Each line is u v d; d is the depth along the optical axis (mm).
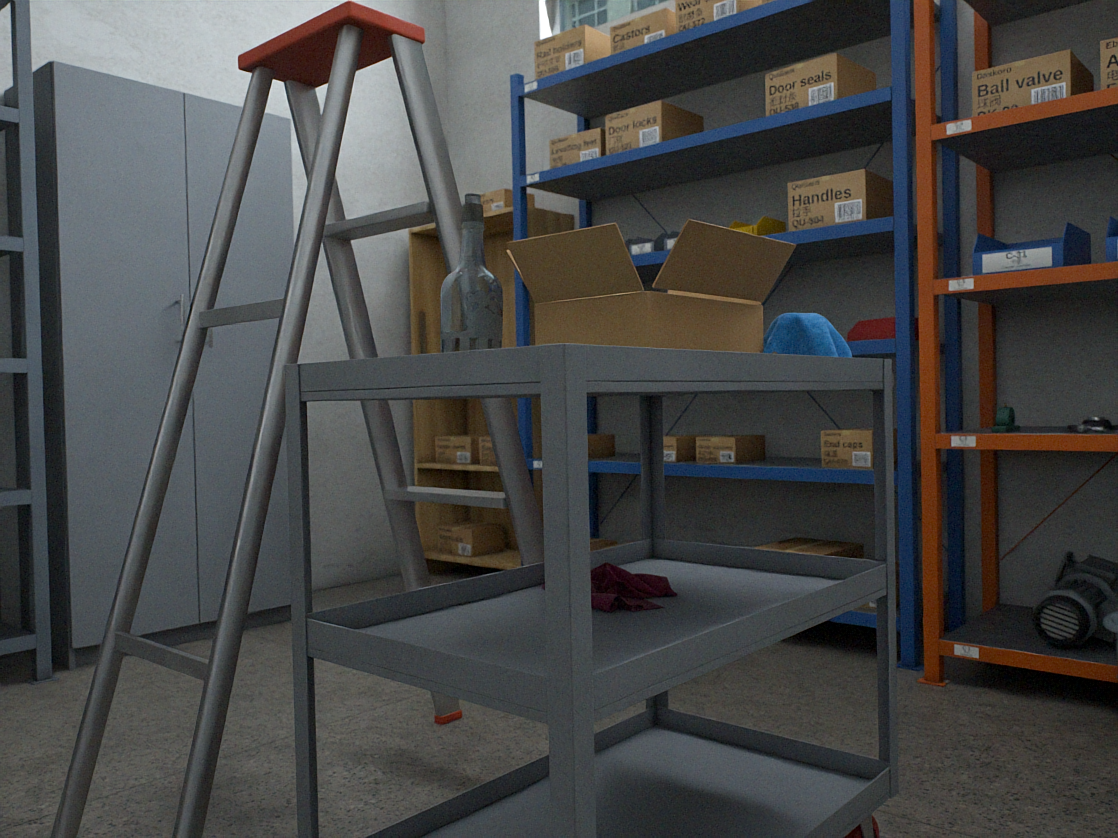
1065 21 2685
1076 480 2700
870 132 2905
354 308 1988
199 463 3043
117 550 2843
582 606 877
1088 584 2452
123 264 2861
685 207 3557
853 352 2665
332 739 2135
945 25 2853
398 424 4188
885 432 1427
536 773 1506
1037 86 2322
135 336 2888
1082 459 2688
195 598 3031
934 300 2421
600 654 1091
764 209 3337
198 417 3041
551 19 4078
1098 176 2641
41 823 1732
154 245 2934
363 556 4039
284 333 1473
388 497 2053
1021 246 2584
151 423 2924
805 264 3238
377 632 1220
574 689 868
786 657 2720
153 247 2932
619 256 1175
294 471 1158
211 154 3080
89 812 1775
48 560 2838
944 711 2229
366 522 4052
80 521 2762
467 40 4319
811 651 2778
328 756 2031
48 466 2817
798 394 3270
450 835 1325
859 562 1486
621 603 1319
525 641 1158
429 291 4214
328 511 3905
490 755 2016
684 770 1537
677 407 3607
